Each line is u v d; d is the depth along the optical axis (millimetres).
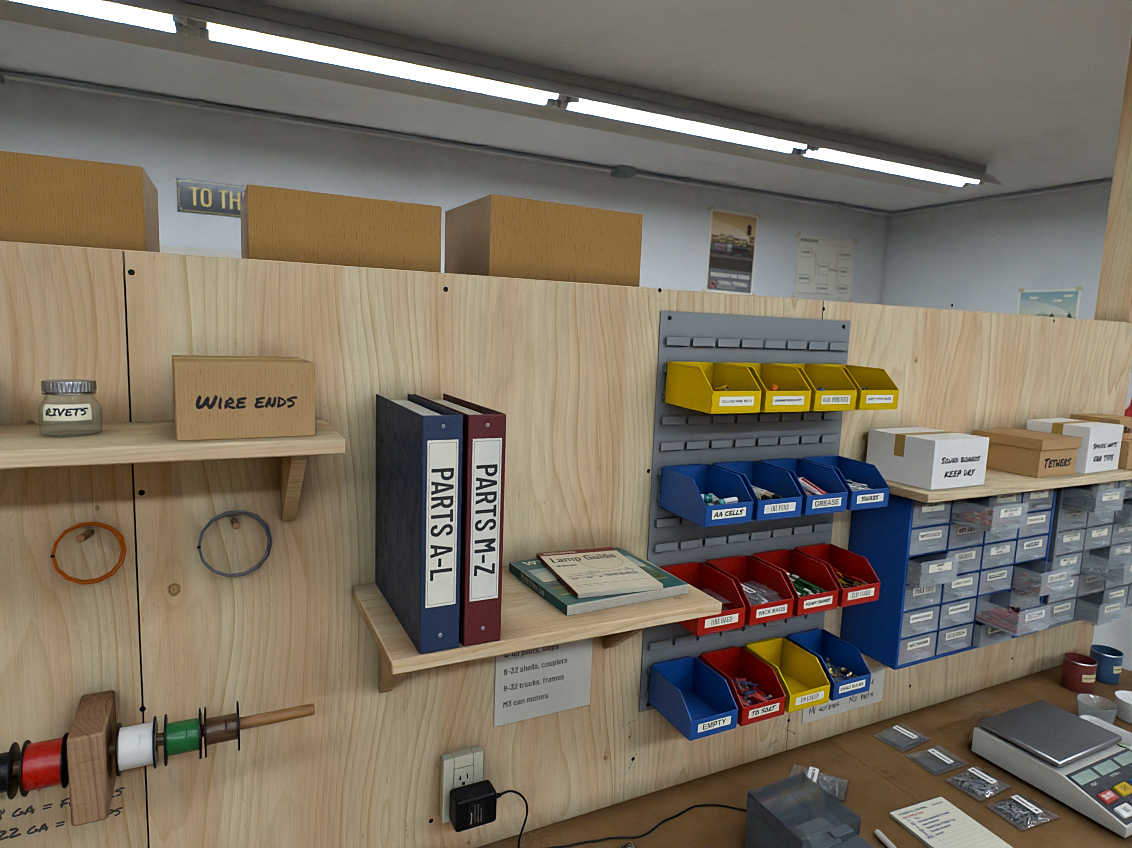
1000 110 2811
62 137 2997
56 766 849
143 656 966
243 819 1056
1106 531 1785
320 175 3471
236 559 1004
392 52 2223
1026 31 2097
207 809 1031
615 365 1243
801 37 2199
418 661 860
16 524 882
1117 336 1958
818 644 1555
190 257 929
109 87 2918
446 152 3732
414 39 2316
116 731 888
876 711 1698
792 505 1280
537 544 1220
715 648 1433
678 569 1349
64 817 949
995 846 1284
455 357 1110
